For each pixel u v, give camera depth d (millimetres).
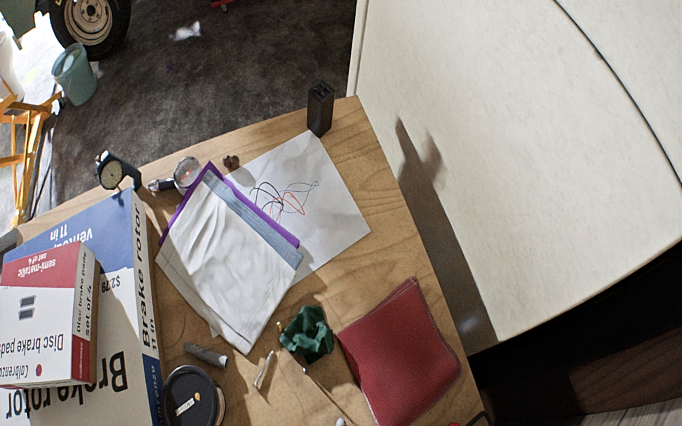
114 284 340
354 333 414
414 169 608
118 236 368
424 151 554
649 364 267
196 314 414
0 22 1291
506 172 360
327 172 528
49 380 230
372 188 522
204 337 402
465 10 354
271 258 438
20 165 1484
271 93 1798
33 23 1347
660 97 145
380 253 474
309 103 519
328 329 398
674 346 226
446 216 529
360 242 480
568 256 281
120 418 276
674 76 128
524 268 358
